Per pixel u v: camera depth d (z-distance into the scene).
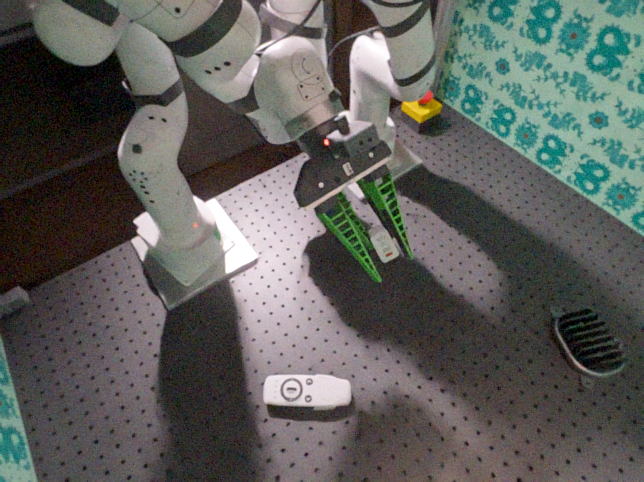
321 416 0.634
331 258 0.804
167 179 0.615
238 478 0.588
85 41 0.432
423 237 0.828
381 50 0.705
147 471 0.597
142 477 0.592
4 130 2.074
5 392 0.645
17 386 0.675
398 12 0.539
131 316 0.743
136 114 0.620
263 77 0.478
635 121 0.725
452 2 0.902
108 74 1.974
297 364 0.683
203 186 2.117
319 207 0.507
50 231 1.972
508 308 0.731
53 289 0.782
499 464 0.589
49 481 0.593
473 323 0.719
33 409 0.653
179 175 0.643
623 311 0.721
